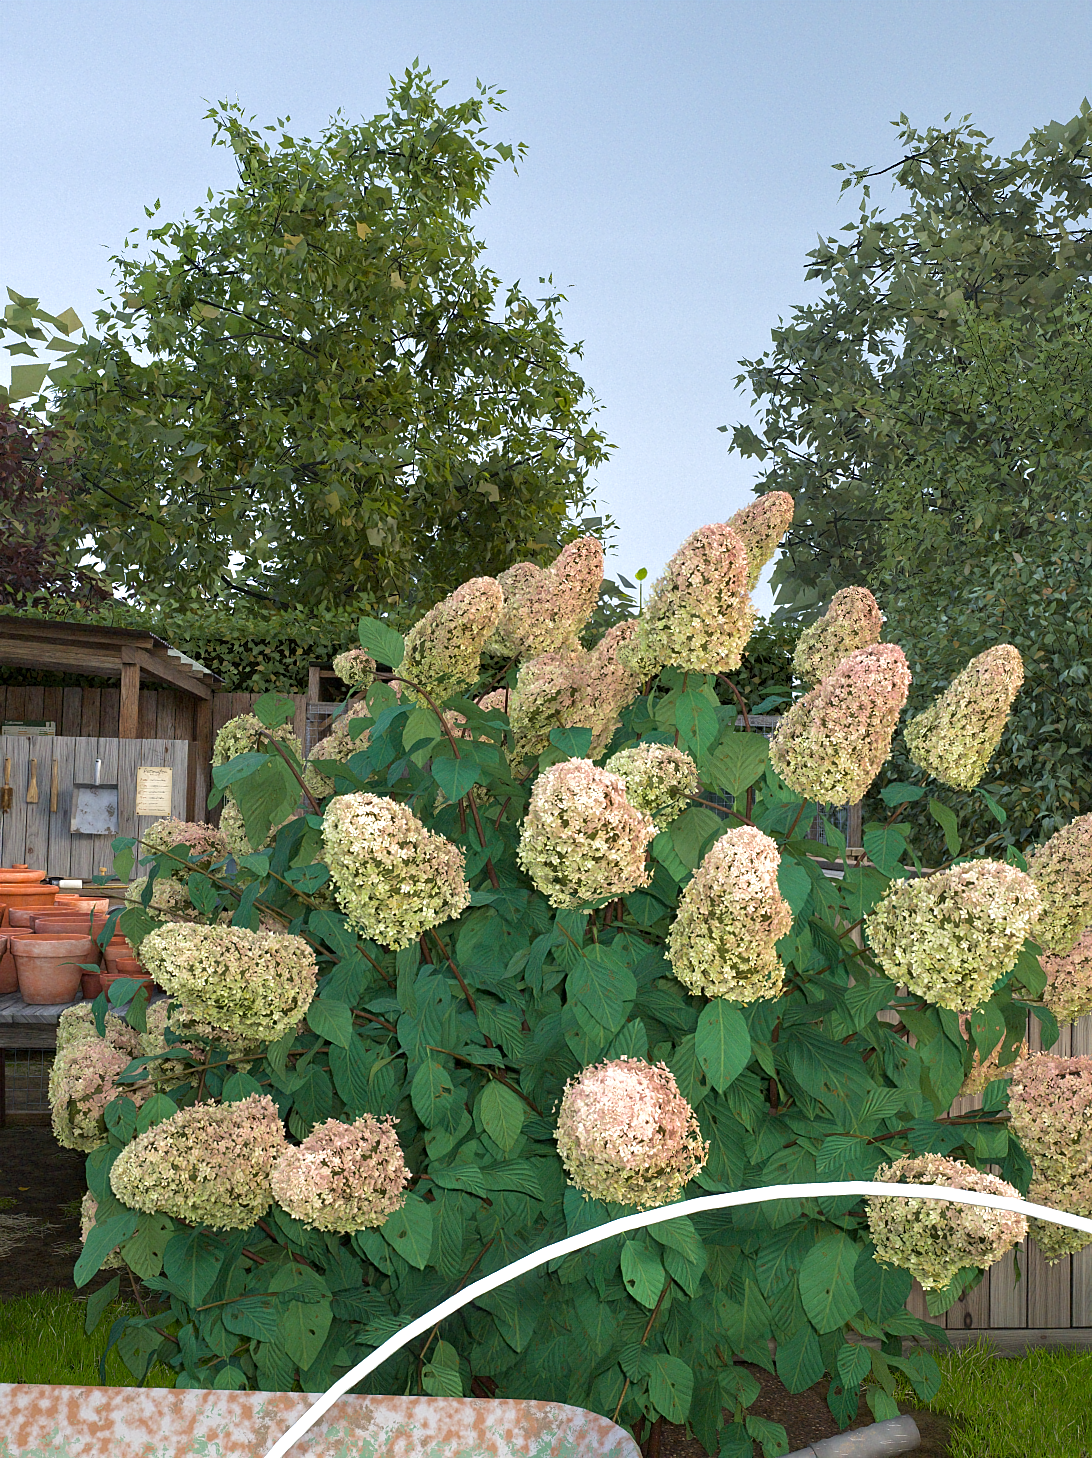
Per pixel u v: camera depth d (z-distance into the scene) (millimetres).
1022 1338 3276
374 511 16534
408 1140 2805
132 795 7170
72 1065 2599
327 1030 2136
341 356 18653
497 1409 1556
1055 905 2288
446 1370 2031
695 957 1842
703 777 2871
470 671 2831
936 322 23133
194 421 17325
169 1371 3054
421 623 2823
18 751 7134
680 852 2200
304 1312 2335
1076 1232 2414
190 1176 2089
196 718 11795
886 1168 1945
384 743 2954
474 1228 2316
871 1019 2057
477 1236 2297
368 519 16699
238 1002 2096
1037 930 2282
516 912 2644
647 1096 1694
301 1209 1851
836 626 2625
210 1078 2826
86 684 12111
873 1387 2373
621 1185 1742
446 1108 1954
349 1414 1540
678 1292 2329
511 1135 2097
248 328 17509
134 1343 2666
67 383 16344
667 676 2737
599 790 1862
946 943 1904
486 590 2741
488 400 18551
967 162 24883
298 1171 1860
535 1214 2312
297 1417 1533
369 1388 2391
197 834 3276
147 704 11768
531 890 3104
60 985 3632
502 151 17193
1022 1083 2124
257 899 3048
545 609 2825
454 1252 2150
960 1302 3268
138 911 2837
